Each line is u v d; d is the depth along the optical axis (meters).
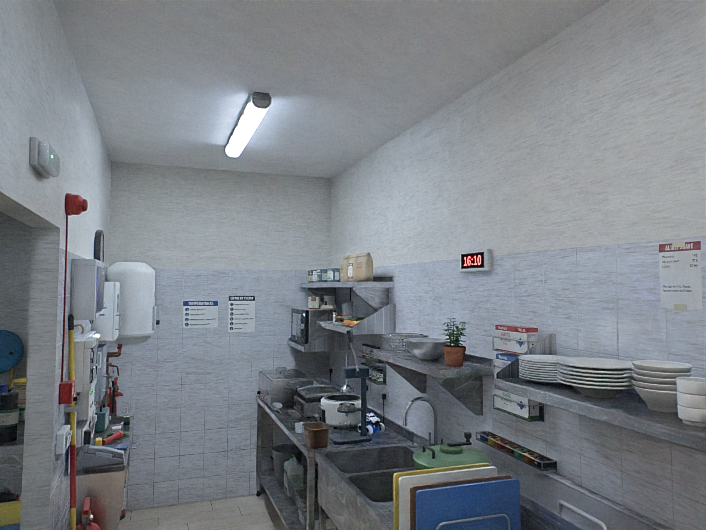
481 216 2.880
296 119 3.550
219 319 5.013
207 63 2.680
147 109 3.377
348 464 3.352
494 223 2.768
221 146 4.239
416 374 3.408
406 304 3.722
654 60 1.904
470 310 2.963
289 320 5.224
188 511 4.674
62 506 2.607
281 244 5.230
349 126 3.696
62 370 2.443
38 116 1.888
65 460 2.647
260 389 4.941
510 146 2.657
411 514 1.890
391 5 2.125
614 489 2.029
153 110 3.395
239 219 5.110
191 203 4.976
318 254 5.345
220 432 4.974
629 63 2.002
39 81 1.899
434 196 3.375
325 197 5.393
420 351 2.982
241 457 5.026
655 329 1.874
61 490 2.561
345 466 3.345
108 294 3.556
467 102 3.037
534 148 2.488
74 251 2.750
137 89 3.040
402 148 3.834
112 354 4.079
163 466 4.807
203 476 4.912
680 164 1.799
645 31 1.942
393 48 2.500
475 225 2.933
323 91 3.045
